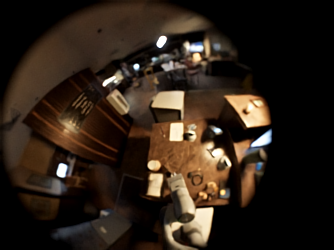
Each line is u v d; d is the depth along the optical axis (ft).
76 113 2.824
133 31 2.493
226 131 0.899
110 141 5.055
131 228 1.622
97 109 4.100
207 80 4.887
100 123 4.306
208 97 4.057
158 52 10.441
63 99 2.114
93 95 3.707
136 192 3.610
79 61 3.217
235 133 0.629
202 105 4.212
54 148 5.037
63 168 5.344
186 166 1.435
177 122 2.319
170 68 5.187
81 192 4.856
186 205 0.360
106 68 11.956
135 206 2.932
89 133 3.587
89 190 5.289
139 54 12.198
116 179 4.898
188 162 1.460
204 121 1.676
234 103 0.509
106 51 4.721
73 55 1.981
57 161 5.026
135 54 12.320
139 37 4.111
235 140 0.588
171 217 0.400
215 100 3.448
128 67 15.602
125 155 5.877
